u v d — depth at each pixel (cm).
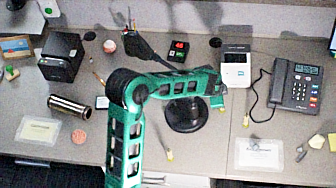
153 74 143.0
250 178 178.6
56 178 268.0
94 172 267.8
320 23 201.6
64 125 199.7
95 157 189.8
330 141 181.7
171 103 197.2
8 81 216.1
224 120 193.1
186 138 190.3
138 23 220.6
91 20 223.7
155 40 220.4
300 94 191.5
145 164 185.8
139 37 175.1
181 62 210.3
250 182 254.3
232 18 208.0
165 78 138.0
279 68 192.9
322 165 177.7
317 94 190.3
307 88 191.8
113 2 210.9
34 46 226.4
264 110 193.7
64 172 269.7
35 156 192.9
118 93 128.3
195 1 202.6
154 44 219.1
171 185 202.2
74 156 191.0
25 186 267.1
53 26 231.8
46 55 205.3
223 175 180.0
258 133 188.2
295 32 209.1
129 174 139.7
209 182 197.9
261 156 182.4
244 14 204.7
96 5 214.2
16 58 222.6
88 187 263.0
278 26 207.6
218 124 192.4
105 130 196.3
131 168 139.5
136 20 219.0
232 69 197.5
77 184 264.7
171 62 212.3
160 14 213.0
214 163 183.0
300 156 179.1
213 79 152.8
